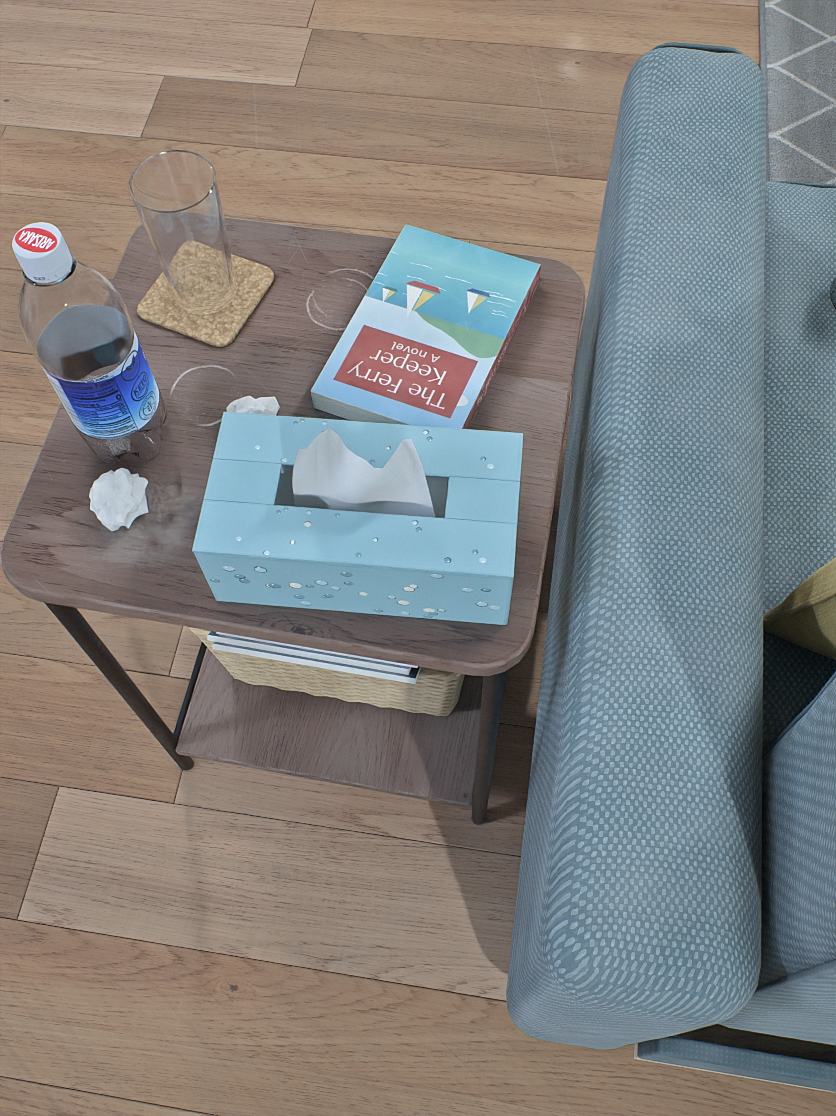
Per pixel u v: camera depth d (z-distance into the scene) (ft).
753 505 2.573
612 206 3.158
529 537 2.635
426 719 4.028
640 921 2.096
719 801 2.205
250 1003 3.853
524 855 3.505
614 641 2.386
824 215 3.645
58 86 6.181
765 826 2.327
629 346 2.791
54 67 6.260
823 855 1.906
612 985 2.082
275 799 4.198
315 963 3.911
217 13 6.452
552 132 5.902
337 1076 3.735
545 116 5.963
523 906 3.143
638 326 2.813
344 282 3.035
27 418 5.089
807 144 5.783
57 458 2.780
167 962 3.925
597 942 2.088
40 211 5.719
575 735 2.330
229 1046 3.788
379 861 4.076
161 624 4.564
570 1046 3.760
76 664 4.488
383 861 4.076
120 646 4.521
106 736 4.336
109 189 5.783
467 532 2.339
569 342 2.915
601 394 2.781
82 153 5.919
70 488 2.736
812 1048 3.490
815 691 2.847
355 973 3.891
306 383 2.872
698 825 2.180
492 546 2.322
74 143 5.957
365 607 2.513
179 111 6.057
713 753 2.251
